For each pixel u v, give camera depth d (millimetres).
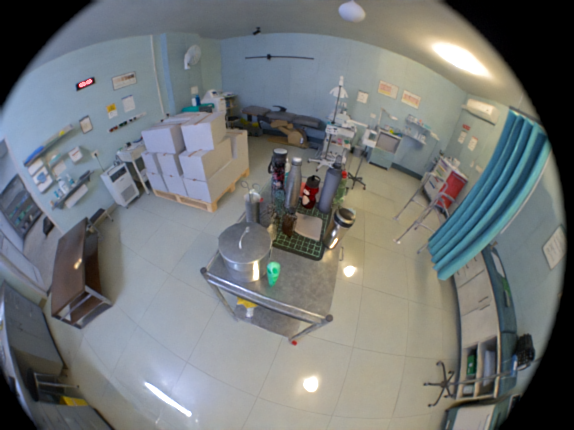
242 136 1951
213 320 1254
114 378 775
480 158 1172
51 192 949
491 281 701
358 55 1738
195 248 1689
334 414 778
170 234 1797
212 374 983
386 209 2215
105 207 1928
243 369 1027
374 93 2250
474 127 1118
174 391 849
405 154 2894
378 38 1051
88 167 1411
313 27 1345
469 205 835
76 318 887
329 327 1236
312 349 1129
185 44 1505
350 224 538
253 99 3323
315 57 2107
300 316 508
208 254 1650
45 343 508
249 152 3164
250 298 544
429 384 701
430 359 912
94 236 1537
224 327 1225
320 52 1979
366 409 762
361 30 1000
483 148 1039
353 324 1241
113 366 844
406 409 663
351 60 1890
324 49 1894
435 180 2200
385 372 941
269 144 3478
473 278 1004
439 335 1042
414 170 3033
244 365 1047
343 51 1790
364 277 1522
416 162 2870
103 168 1665
